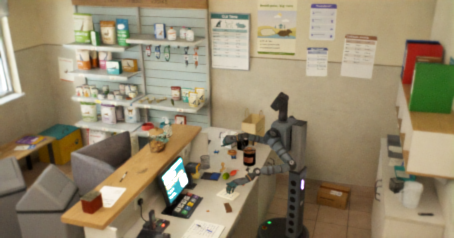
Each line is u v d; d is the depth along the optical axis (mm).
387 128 4250
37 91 5166
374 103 4201
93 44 4618
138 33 4664
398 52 3964
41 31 5127
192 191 3157
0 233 3476
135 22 4670
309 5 4059
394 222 2617
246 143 3797
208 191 3156
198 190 3170
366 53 4054
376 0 3863
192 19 4452
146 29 4659
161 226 2671
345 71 4176
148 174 2729
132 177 2693
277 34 4253
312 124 4481
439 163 2402
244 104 4641
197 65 4562
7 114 4757
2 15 4604
